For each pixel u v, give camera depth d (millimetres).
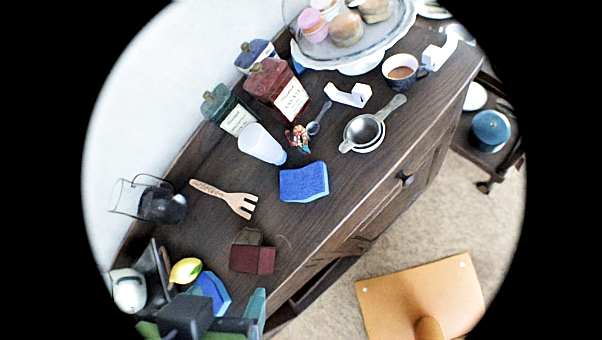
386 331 930
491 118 721
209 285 413
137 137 481
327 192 370
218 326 141
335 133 414
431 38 374
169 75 444
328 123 430
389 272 1029
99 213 515
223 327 141
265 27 508
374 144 330
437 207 1015
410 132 341
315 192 363
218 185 540
